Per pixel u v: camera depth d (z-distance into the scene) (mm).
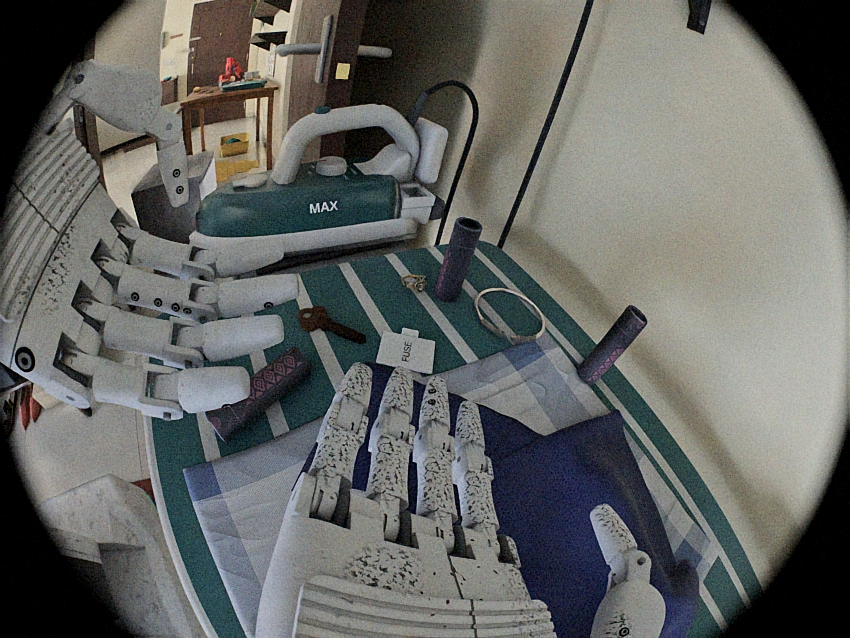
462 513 105
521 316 266
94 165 54
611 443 185
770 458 161
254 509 122
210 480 123
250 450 143
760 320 180
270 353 190
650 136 236
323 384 185
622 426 194
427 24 437
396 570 58
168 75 2308
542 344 247
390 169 299
